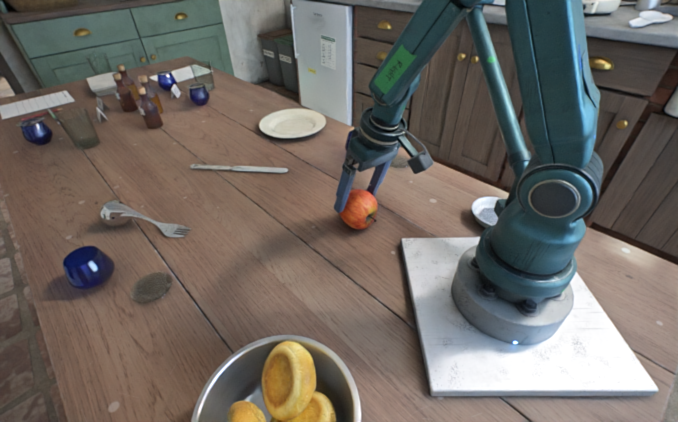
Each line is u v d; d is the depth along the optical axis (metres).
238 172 0.817
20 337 1.358
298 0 2.318
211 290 0.549
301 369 0.349
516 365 0.423
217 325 0.499
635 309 0.498
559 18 0.269
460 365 0.426
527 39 0.288
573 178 0.327
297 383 0.343
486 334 0.455
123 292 0.551
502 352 0.437
